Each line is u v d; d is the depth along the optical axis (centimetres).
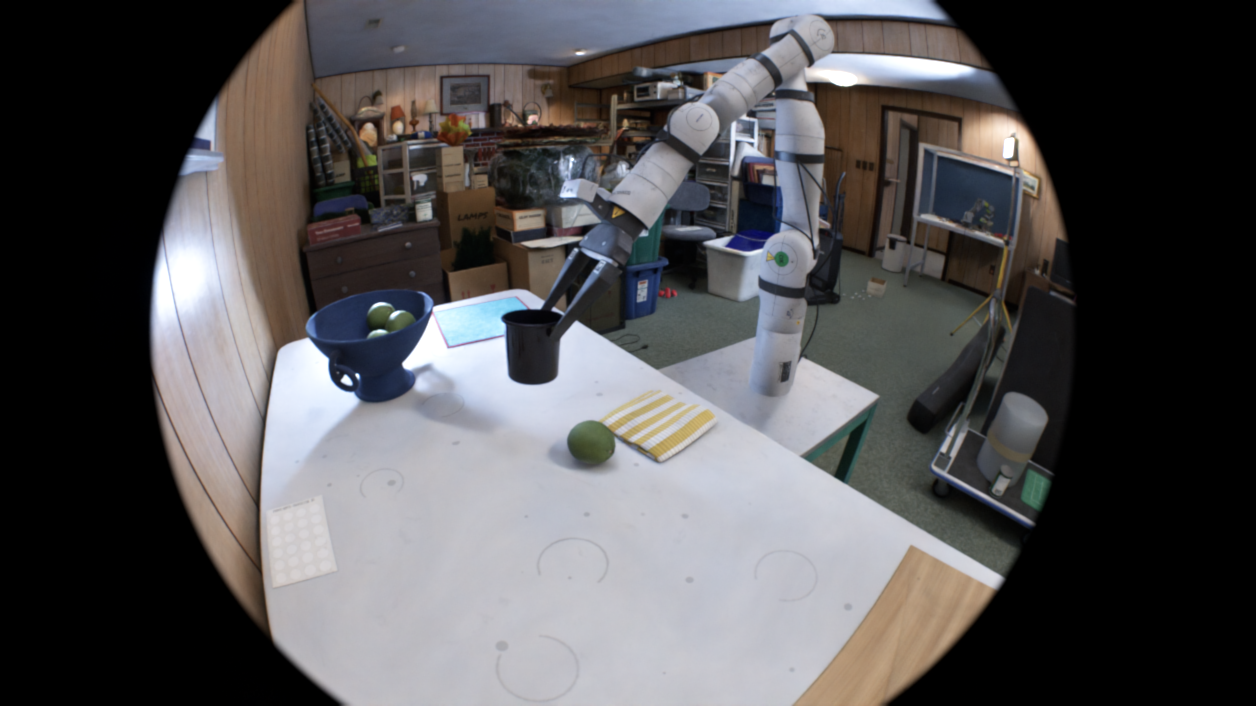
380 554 42.7
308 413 67.9
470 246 245.8
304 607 32.7
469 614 37.2
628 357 91.5
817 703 25.8
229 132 58.9
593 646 34.8
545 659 33.1
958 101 338.8
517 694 29.1
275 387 75.0
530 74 521.1
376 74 406.0
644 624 37.3
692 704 28.3
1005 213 327.8
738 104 58.3
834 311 323.5
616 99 471.7
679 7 278.8
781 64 57.2
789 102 65.3
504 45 397.1
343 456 58.4
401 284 223.1
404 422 68.2
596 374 84.8
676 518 51.2
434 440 64.4
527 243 240.9
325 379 79.6
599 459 58.2
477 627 35.8
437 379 81.8
